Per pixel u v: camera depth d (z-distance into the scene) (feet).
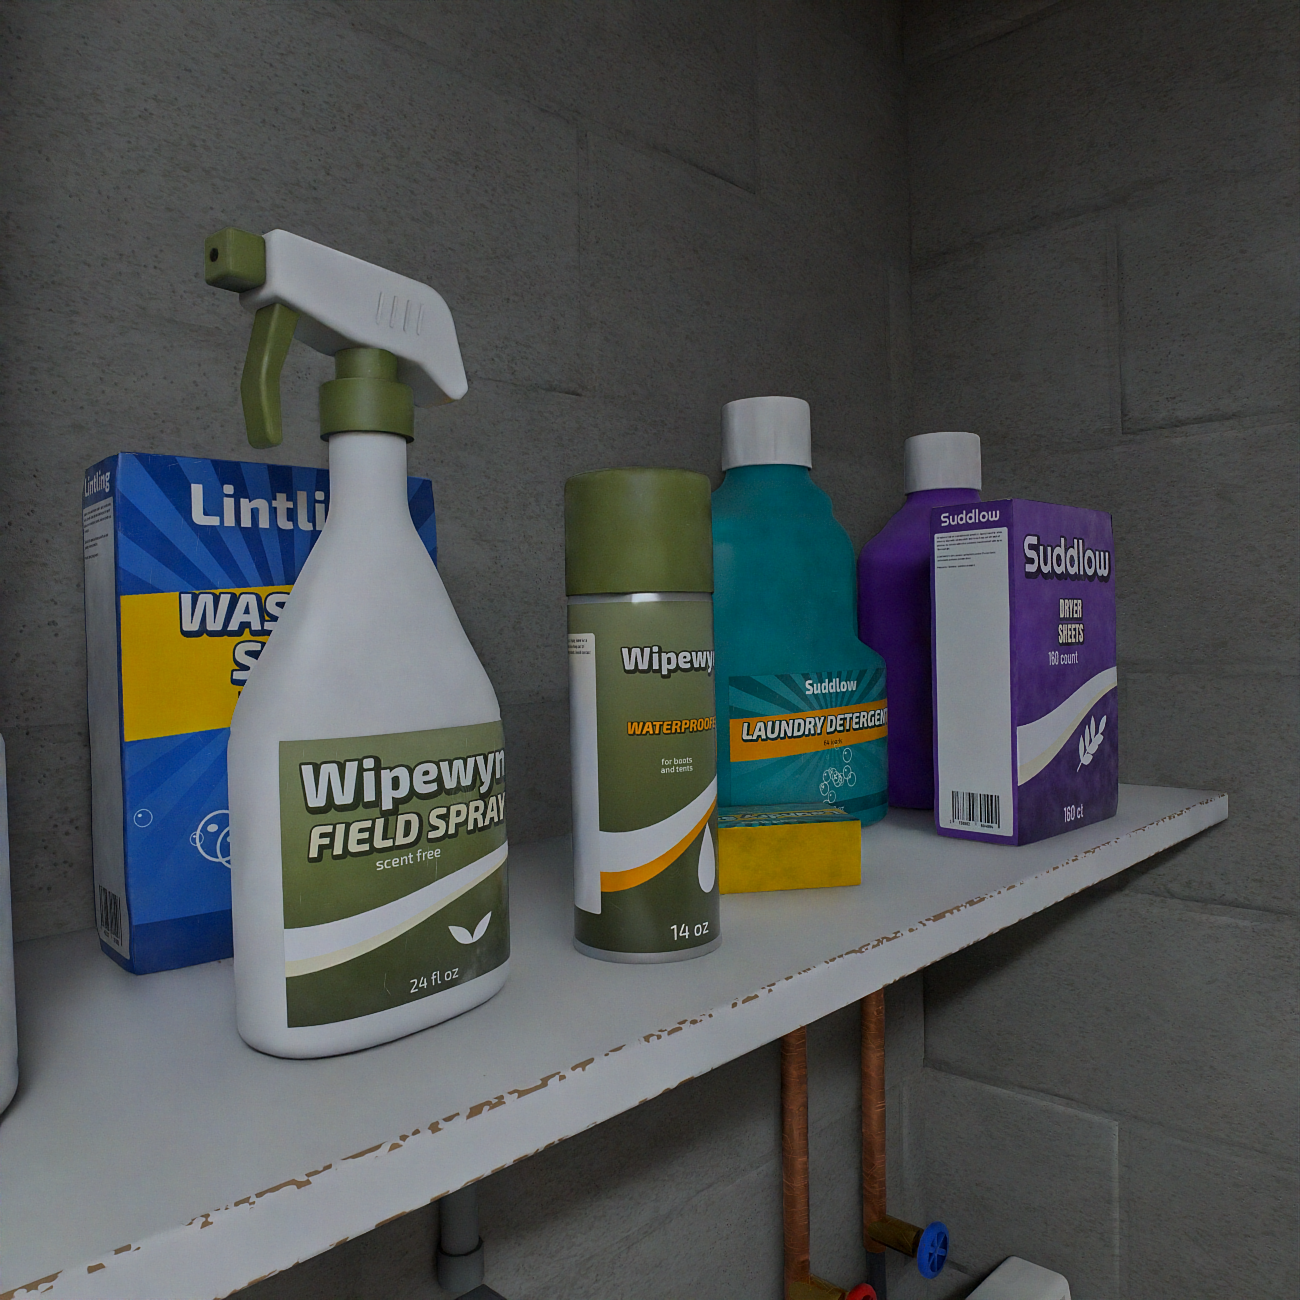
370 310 1.188
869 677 2.344
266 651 1.142
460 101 2.159
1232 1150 2.850
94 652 1.473
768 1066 2.894
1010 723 2.100
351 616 1.144
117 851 1.412
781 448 2.269
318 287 1.134
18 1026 1.212
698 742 1.441
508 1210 2.236
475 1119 0.983
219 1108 0.991
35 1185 0.848
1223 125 2.789
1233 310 2.789
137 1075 1.070
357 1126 0.951
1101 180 3.021
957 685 2.183
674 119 2.634
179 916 1.424
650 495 1.405
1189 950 2.910
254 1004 1.099
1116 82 2.981
